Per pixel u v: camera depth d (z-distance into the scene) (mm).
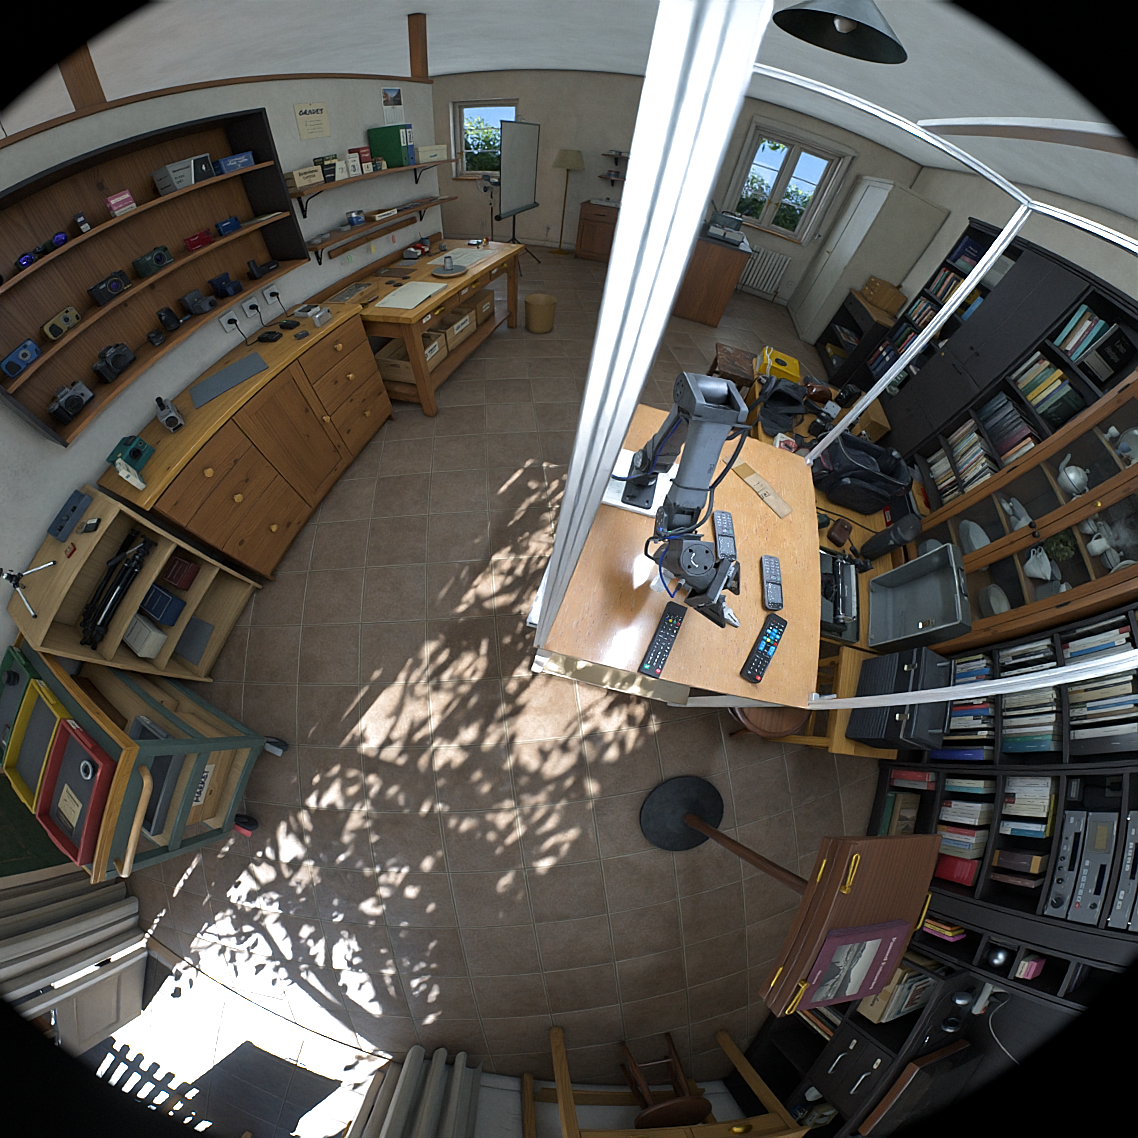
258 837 1032
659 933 975
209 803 885
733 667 723
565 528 227
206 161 476
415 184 1530
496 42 944
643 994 805
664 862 1146
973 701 998
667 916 1018
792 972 291
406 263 1809
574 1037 668
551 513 1879
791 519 920
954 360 1396
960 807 805
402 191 1490
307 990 668
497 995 790
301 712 1331
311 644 1475
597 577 800
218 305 900
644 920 1010
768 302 3715
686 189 54
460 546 1758
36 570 571
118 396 803
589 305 3038
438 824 1181
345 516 1790
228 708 1284
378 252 1678
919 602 1075
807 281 3161
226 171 565
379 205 1429
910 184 1617
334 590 1604
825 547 1260
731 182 2490
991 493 1101
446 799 1234
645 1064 495
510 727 1396
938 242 1544
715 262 2442
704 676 712
